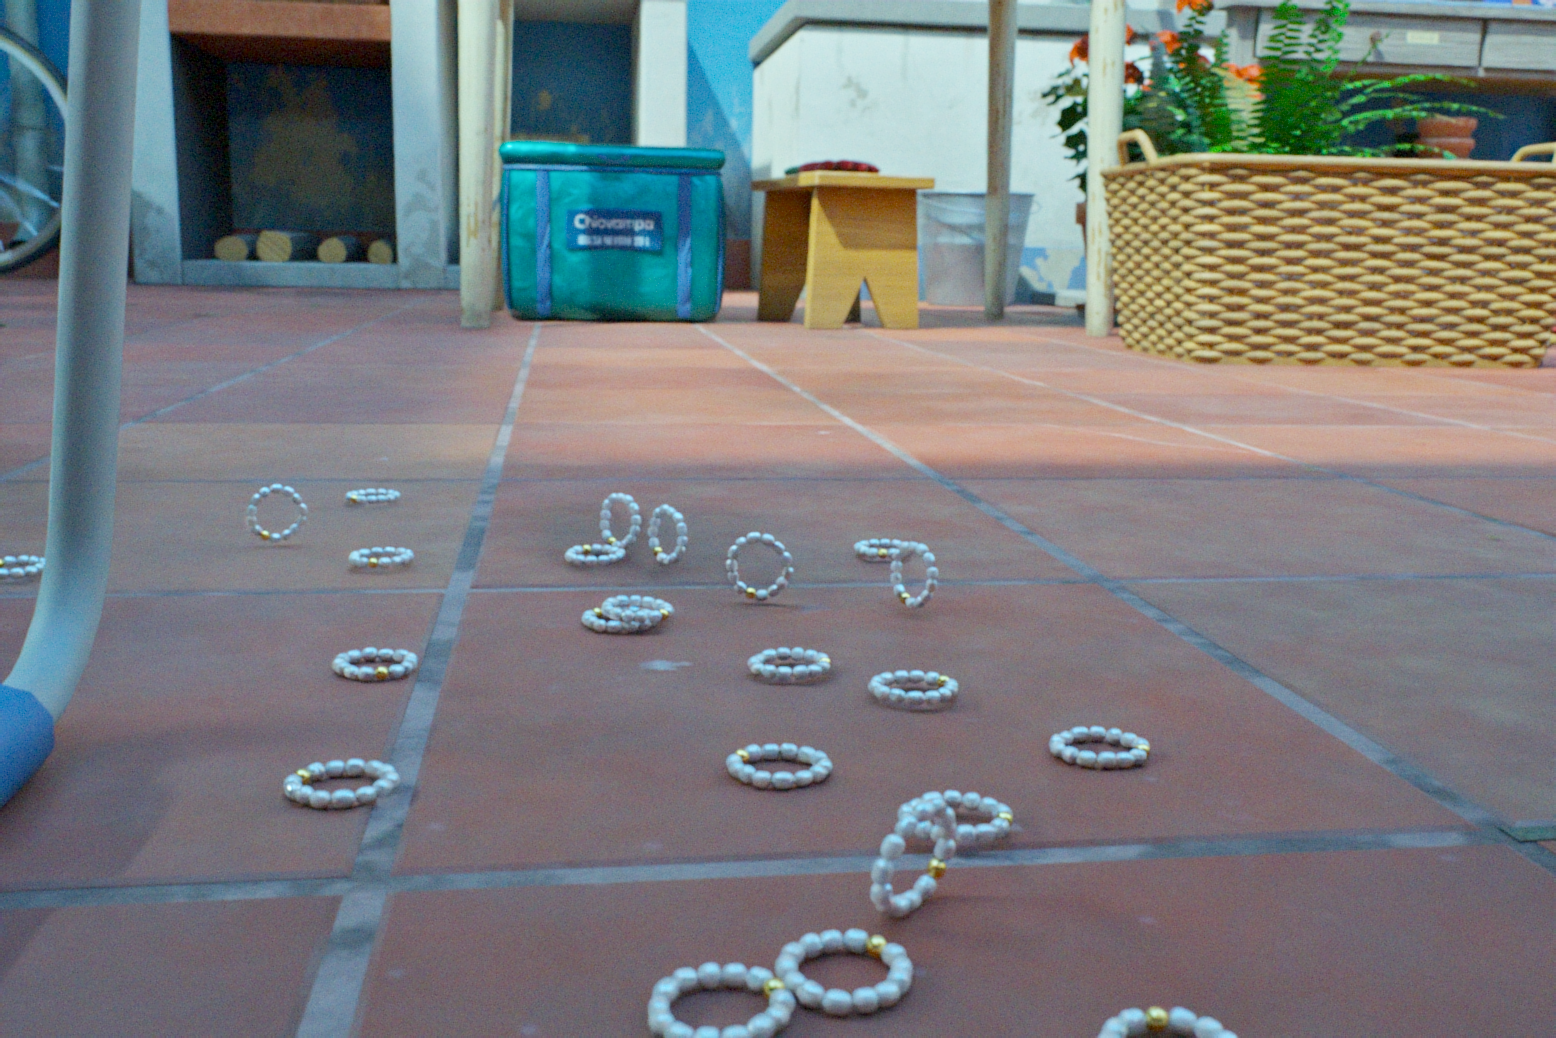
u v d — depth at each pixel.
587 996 0.246
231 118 4.071
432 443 0.908
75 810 0.320
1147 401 1.266
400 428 0.976
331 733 0.373
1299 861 0.307
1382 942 0.271
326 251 3.709
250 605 0.500
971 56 3.503
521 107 4.181
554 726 0.383
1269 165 1.637
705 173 2.294
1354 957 0.265
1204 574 0.583
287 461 0.823
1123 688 0.427
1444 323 1.720
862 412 1.132
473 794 0.335
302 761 0.353
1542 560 0.625
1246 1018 0.243
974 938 0.269
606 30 4.176
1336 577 0.587
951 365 1.616
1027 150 3.566
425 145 3.574
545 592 0.528
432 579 0.546
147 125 3.472
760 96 4.116
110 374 0.368
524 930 0.269
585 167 2.267
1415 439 1.039
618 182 2.274
